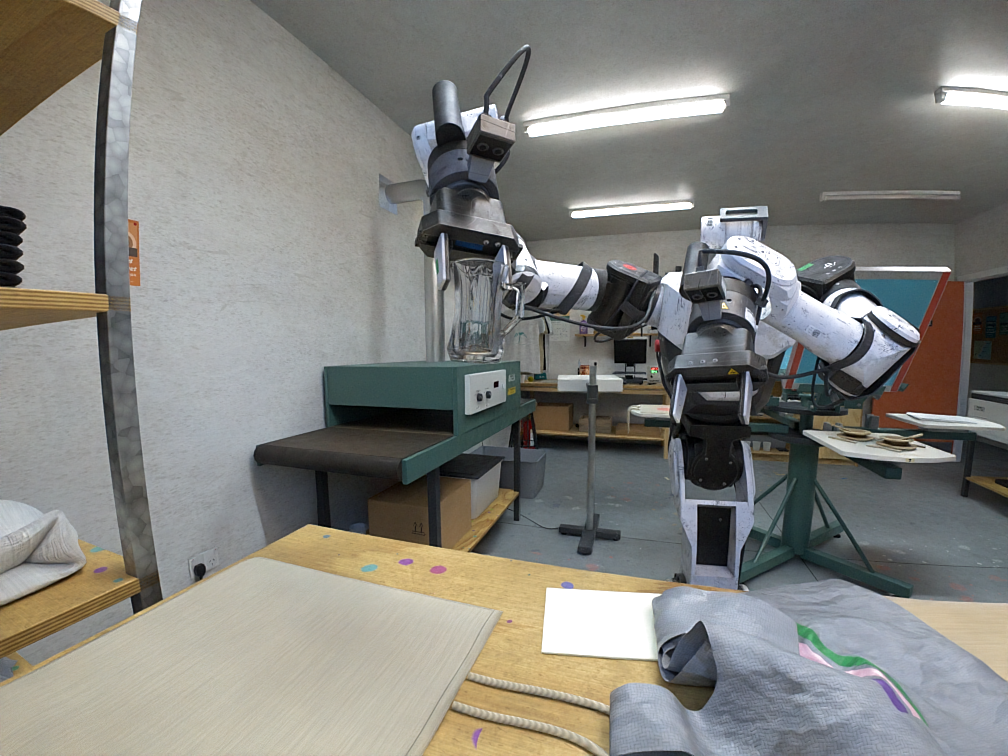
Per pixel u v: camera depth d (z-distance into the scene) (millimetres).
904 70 1760
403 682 383
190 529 1412
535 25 1724
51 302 418
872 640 381
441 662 410
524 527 2846
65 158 992
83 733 289
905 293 1473
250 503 1659
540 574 586
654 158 3052
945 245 4043
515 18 1682
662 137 2726
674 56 1898
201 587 529
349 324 2230
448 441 1725
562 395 5640
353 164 2194
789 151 2807
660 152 2950
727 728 309
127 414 505
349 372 1958
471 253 489
